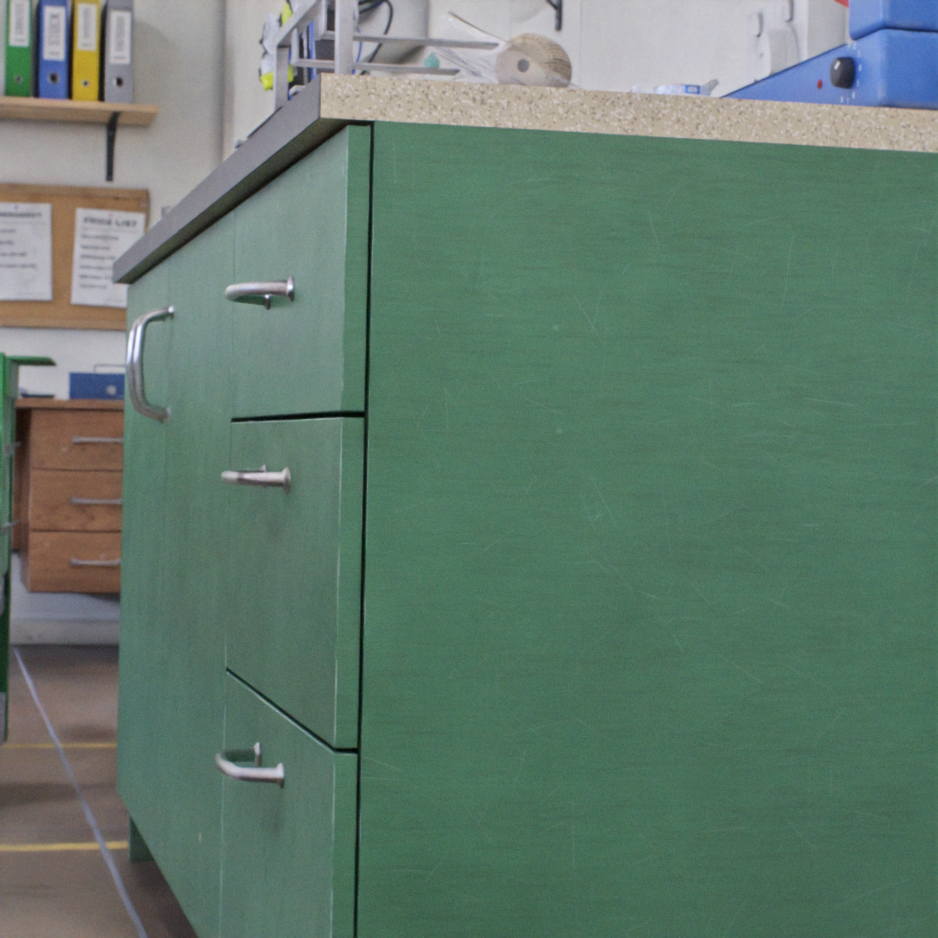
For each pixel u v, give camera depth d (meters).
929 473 1.722
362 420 1.617
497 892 1.641
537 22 3.382
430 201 1.626
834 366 1.703
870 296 1.710
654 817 1.670
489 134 1.637
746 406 1.686
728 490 1.683
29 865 3.280
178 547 2.605
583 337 1.655
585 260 1.655
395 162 1.620
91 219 6.853
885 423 1.713
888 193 1.713
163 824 2.700
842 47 1.838
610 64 3.016
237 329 2.154
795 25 2.264
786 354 1.693
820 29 2.240
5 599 4.096
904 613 1.718
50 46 6.536
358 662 1.618
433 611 1.628
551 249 1.649
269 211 1.969
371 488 1.617
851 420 1.706
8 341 6.808
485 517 1.638
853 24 1.816
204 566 2.365
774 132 1.690
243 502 2.090
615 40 2.996
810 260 1.698
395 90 1.620
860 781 1.710
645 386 1.667
